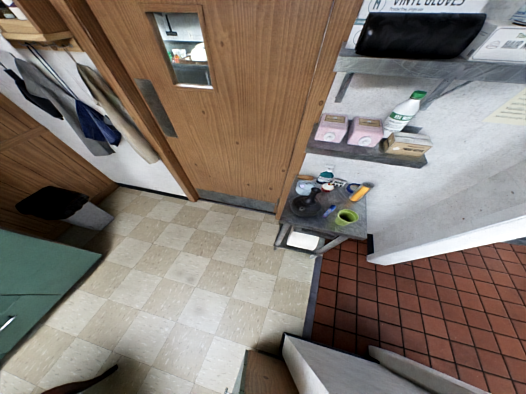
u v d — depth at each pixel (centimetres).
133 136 112.3
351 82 64.3
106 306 137.5
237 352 119.7
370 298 140.3
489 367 114.5
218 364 115.9
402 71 42.1
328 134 65.5
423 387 80.8
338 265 157.3
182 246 169.5
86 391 108.3
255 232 179.0
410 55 40.5
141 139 117.4
